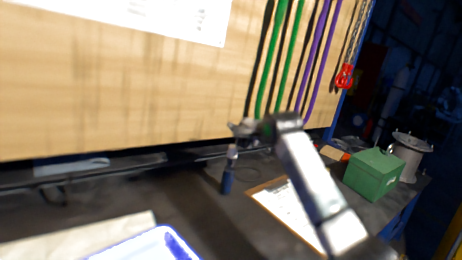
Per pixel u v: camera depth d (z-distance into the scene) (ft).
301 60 3.250
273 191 2.630
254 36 2.571
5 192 1.841
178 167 2.546
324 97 4.000
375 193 2.991
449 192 10.848
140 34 1.831
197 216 2.012
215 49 2.309
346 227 1.275
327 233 1.248
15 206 1.630
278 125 1.556
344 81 3.732
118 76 1.830
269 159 3.302
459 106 16.444
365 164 3.058
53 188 1.850
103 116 1.857
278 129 1.554
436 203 9.425
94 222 1.691
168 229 1.679
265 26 2.624
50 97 1.602
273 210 2.343
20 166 1.951
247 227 2.062
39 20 1.441
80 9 1.547
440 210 8.980
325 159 3.854
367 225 2.582
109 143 1.957
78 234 1.576
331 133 4.609
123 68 1.834
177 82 2.167
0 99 1.447
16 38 1.403
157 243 1.662
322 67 3.300
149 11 1.816
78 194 1.867
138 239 1.556
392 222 3.728
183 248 1.581
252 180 2.702
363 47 17.470
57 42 1.529
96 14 1.611
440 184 11.433
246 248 1.863
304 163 1.469
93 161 2.154
